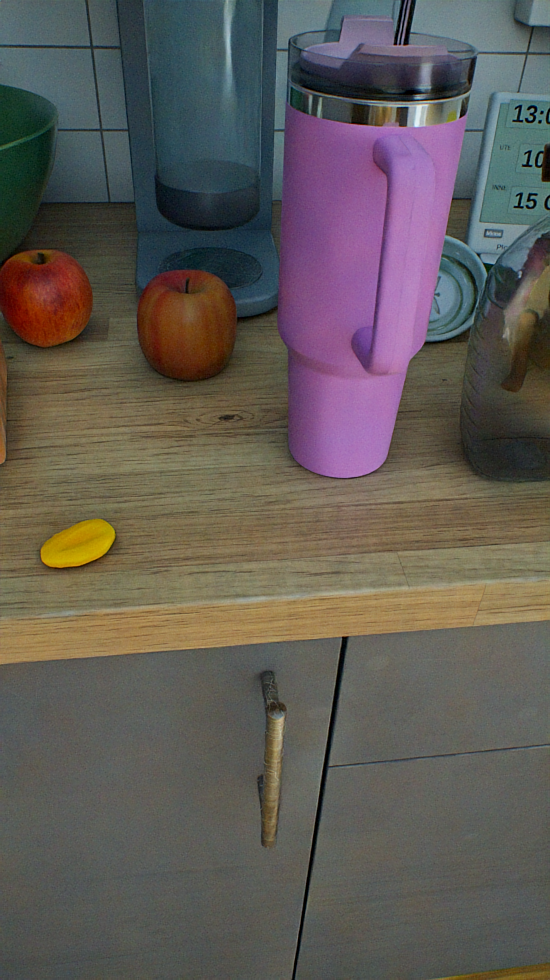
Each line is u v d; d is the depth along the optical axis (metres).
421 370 0.557
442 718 0.516
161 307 0.498
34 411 0.499
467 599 0.397
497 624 0.451
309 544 0.408
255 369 0.550
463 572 0.396
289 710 0.485
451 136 0.327
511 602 0.404
